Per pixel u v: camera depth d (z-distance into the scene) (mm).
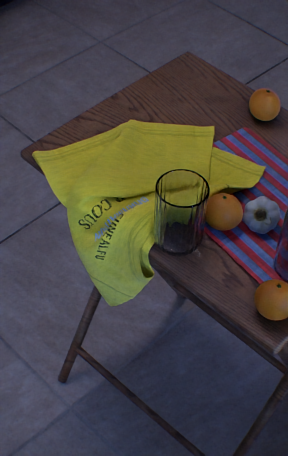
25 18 2471
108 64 2308
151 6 2537
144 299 1742
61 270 1788
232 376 1616
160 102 1177
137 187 1036
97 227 1033
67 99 2193
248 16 2521
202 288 948
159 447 1502
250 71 2312
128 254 1013
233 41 2416
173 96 1188
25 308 1714
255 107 1130
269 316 896
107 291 1095
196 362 1637
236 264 974
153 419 1435
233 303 934
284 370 1510
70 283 1764
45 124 2119
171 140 1118
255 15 2528
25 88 2222
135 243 994
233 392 1590
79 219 1037
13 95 2200
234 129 1142
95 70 2287
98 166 1058
